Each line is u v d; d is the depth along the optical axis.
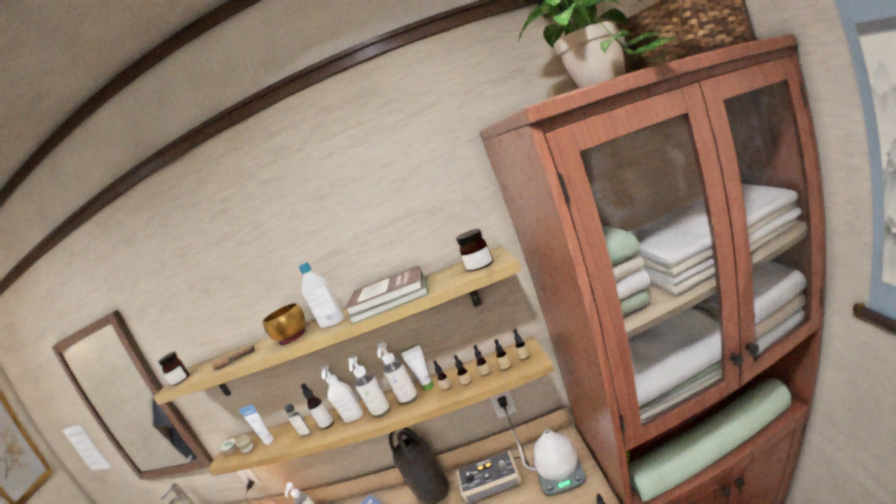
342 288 1.108
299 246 1.073
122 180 0.978
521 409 1.235
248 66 0.942
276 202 1.041
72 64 0.695
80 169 0.973
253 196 1.033
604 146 1.014
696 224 0.805
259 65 0.943
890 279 0.467
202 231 1.050
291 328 0.975
